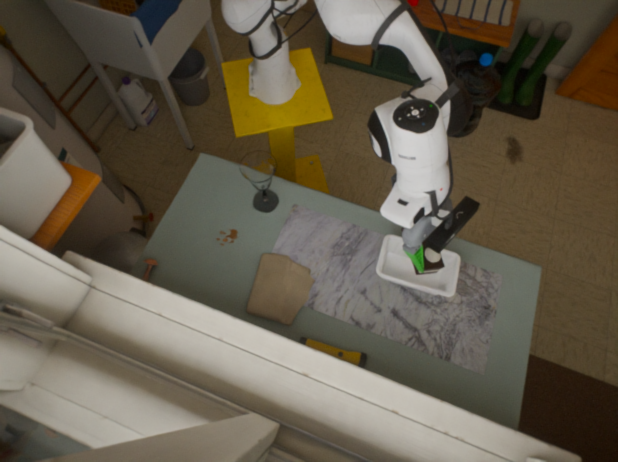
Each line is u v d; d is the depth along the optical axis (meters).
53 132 1.317
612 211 2.076
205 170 1.133
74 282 0.637
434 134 0.574
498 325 0.949
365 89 2.428
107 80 1.979
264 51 1.159
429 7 2.055
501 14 2.016
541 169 2.184
